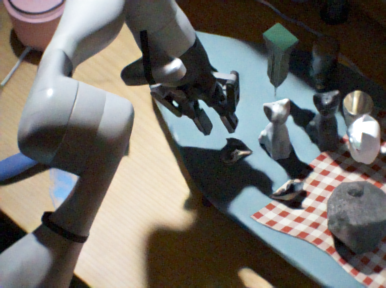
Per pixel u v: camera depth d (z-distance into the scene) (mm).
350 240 1451
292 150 1583
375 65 1768
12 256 1101
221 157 1565
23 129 1073
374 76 1757
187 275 1568
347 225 1445
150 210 1626
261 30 1808
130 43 1795
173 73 1366
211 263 1578
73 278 1591
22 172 1662
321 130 1541
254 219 1521
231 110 1482
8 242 1902
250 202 1536
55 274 1091
